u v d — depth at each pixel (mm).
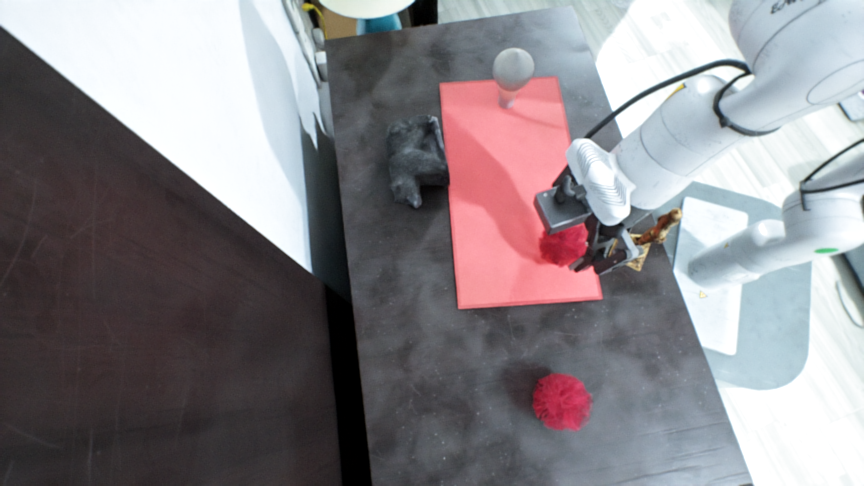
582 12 1566
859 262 1183
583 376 523
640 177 369
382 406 513
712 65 328
